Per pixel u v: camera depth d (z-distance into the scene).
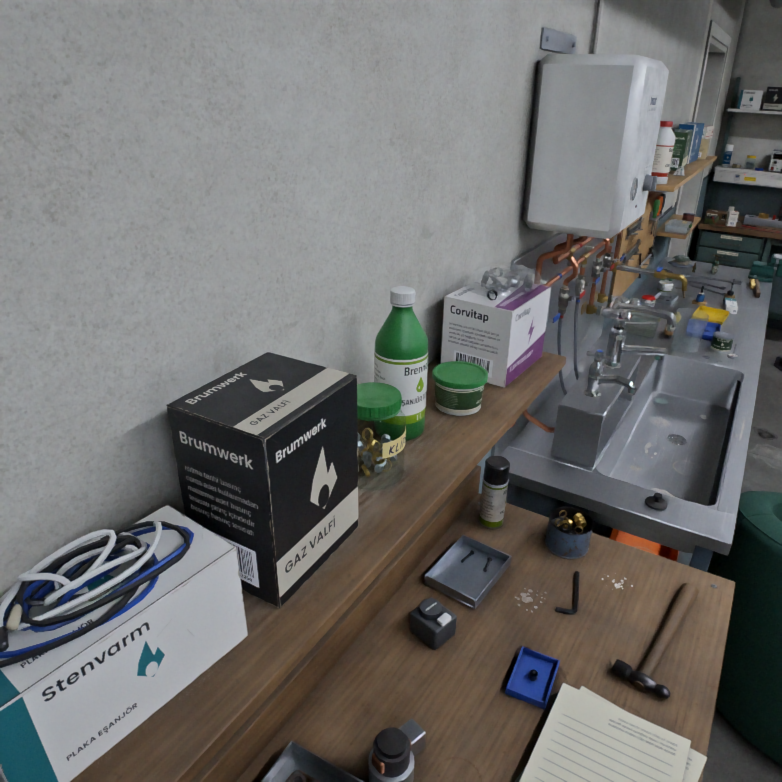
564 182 1.304
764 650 1.683
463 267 1.195
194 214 0.609
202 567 0.512
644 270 2.217
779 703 1.672
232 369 0.712
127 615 0.464
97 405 0.567
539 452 1.706
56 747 0.434
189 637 0.518
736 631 1.776
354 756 0.943
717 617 1.199
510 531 1.434
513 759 0.940
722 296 3.014
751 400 2.004
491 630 1.171
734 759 1.814
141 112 0.530
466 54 0.999
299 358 0.817
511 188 1.309
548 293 1.131
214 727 0.499
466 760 0.939
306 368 0.656
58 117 0.469
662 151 2.215
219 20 0.574
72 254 0.509
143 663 0.483
